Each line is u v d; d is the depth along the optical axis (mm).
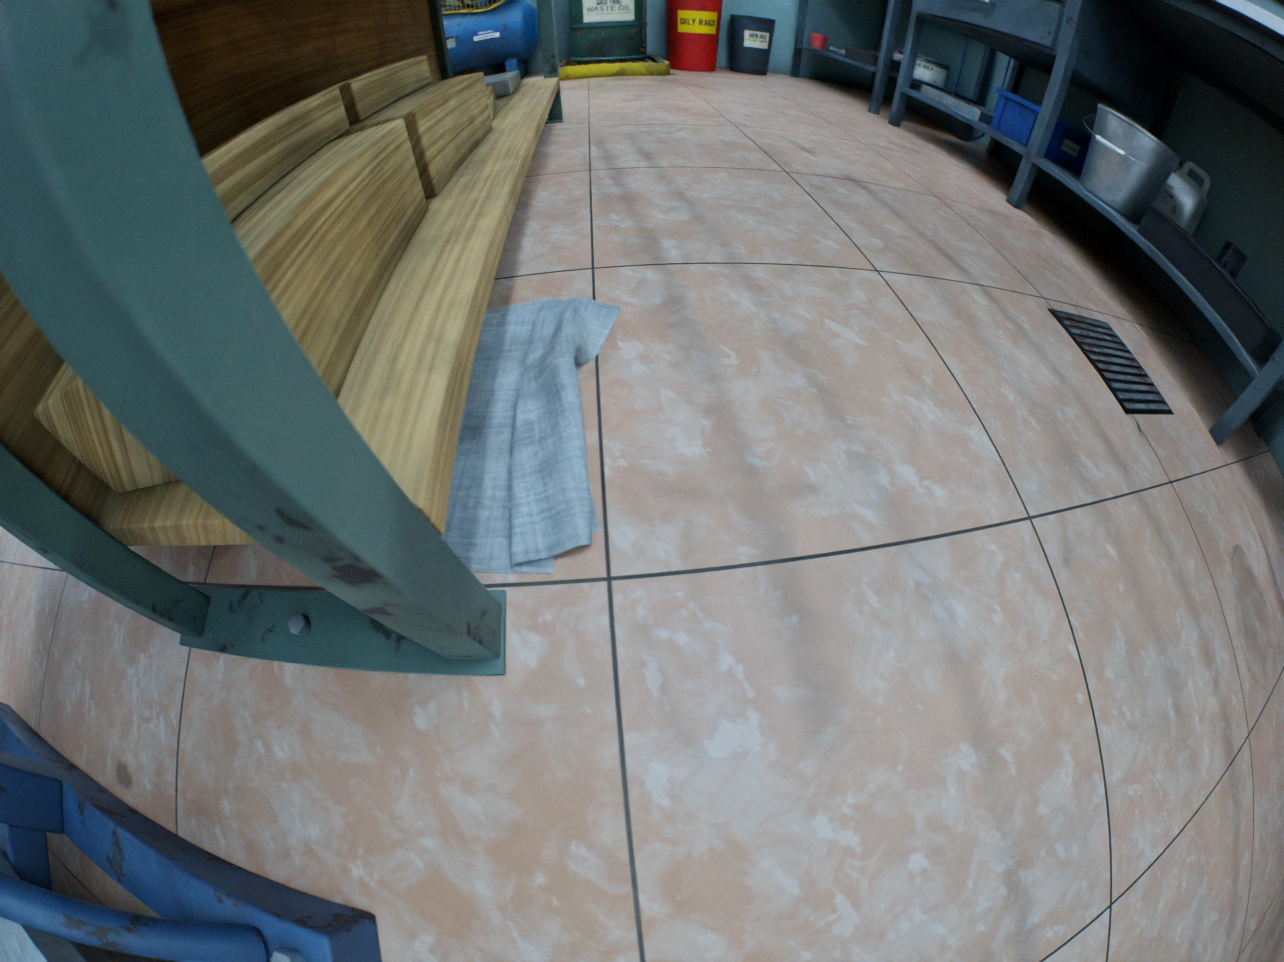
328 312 210
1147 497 329
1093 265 712
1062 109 819
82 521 154
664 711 261
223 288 69
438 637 221
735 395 405
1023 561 303
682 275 517
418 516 180
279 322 92
